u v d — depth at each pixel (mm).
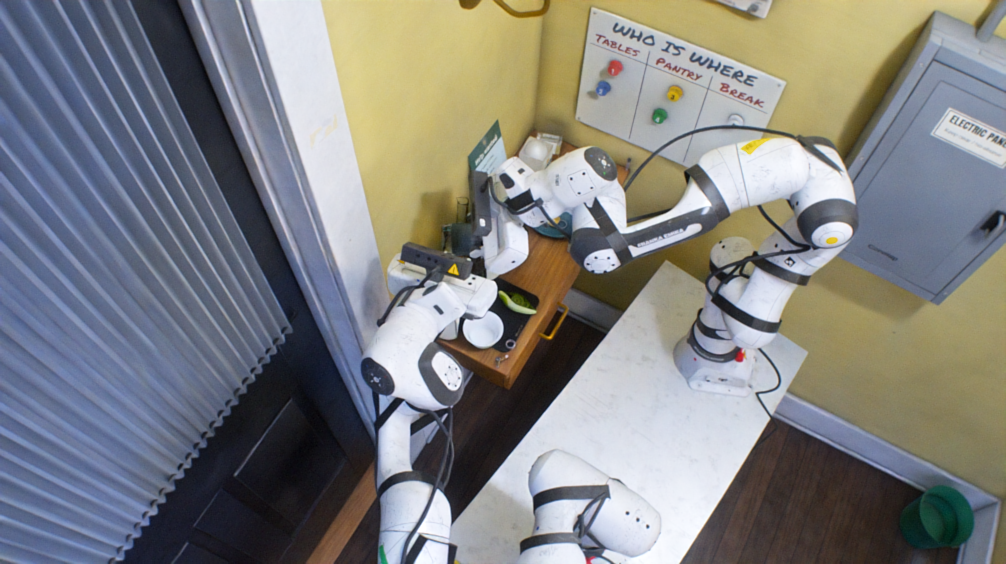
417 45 1106
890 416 2045
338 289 1261
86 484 958
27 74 597
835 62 1249
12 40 561
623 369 1678
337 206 1080
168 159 842
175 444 1139
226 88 845
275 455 1577
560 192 1137
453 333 1512
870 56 1197
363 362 1076
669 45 1425
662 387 1655
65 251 740
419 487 1044
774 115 1432
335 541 2155
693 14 1340
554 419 1615
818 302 1827
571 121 1788
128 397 955
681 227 1098
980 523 2087
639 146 1731
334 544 2150
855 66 1231
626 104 1629
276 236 1173
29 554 891
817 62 1272
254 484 1539
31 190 657
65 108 656
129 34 692
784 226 1244
